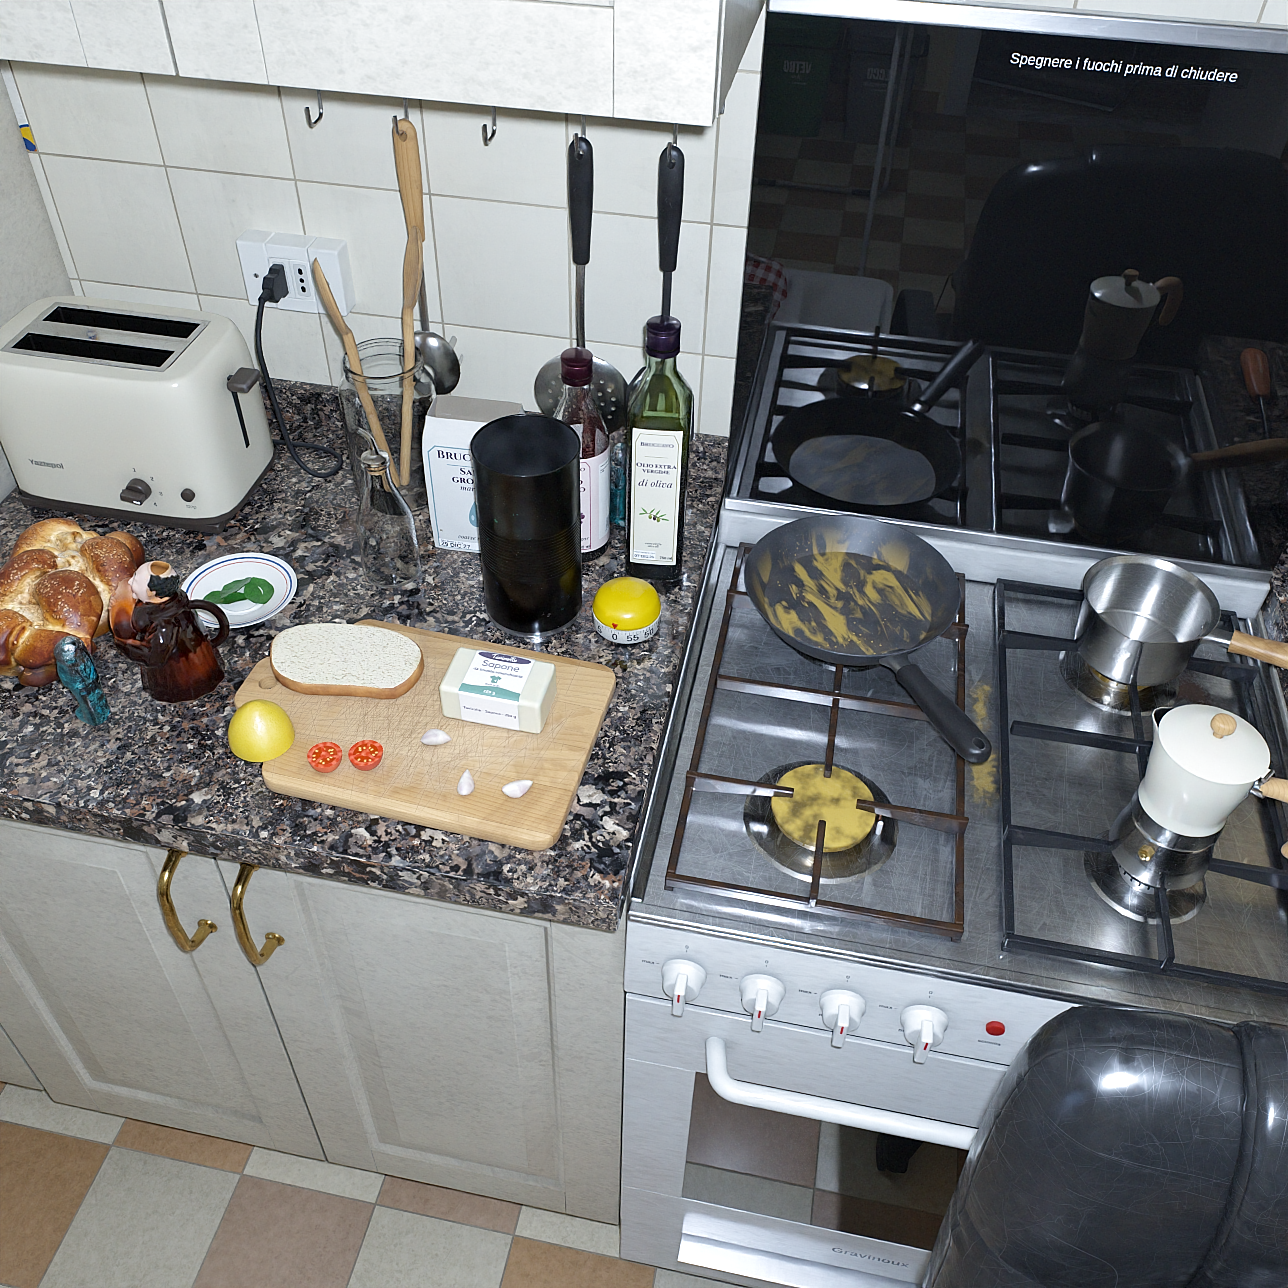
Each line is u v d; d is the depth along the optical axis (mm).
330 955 1233
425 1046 1316
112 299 1435
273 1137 1581
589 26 802
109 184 1331
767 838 1095
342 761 1069
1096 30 967
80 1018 1450
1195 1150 707
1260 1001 987
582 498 1234
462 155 1227
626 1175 1379
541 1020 1236
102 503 1308
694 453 1394
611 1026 1201
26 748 1095
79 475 1286
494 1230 1659
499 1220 1667
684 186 1202
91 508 1316
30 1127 1751
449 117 1202
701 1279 1617
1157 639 1242
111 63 886
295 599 1248
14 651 1131
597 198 1229
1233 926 1038
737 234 1225
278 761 1068
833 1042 1032
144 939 1278
